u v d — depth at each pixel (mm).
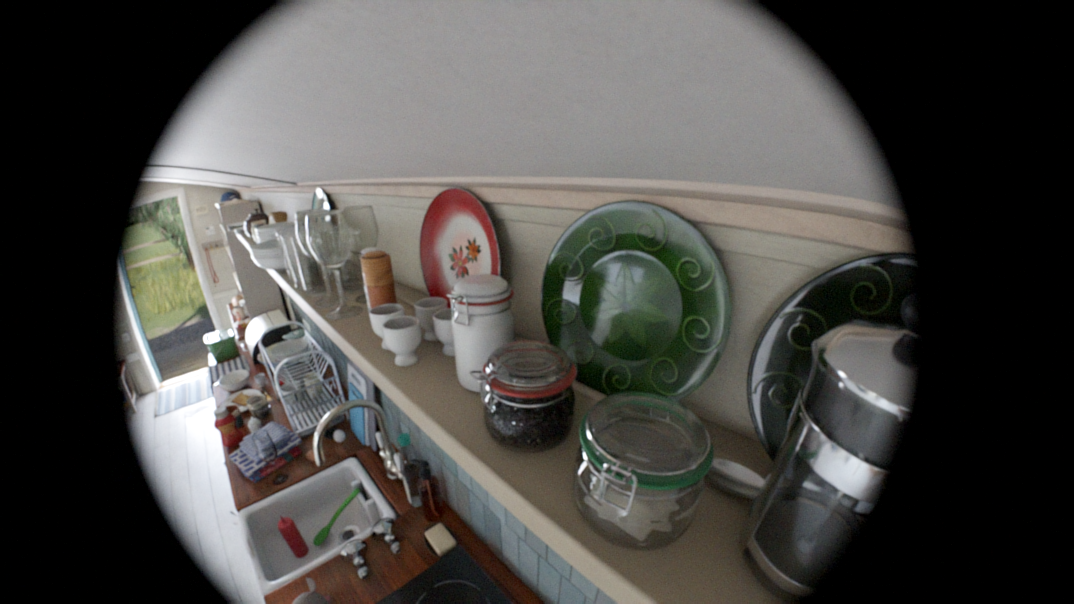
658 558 239
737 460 312
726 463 310
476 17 116
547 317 465
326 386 1632
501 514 838
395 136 323
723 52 106
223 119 312
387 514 1084
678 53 114
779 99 124
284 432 1297
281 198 1690
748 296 316
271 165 719
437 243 650
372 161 495
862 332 161
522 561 839
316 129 332
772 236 279
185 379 3369
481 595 797
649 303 375
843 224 231
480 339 401
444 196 585
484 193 518
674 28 100
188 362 3719
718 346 316
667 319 363
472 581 829
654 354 380
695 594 212
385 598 780
